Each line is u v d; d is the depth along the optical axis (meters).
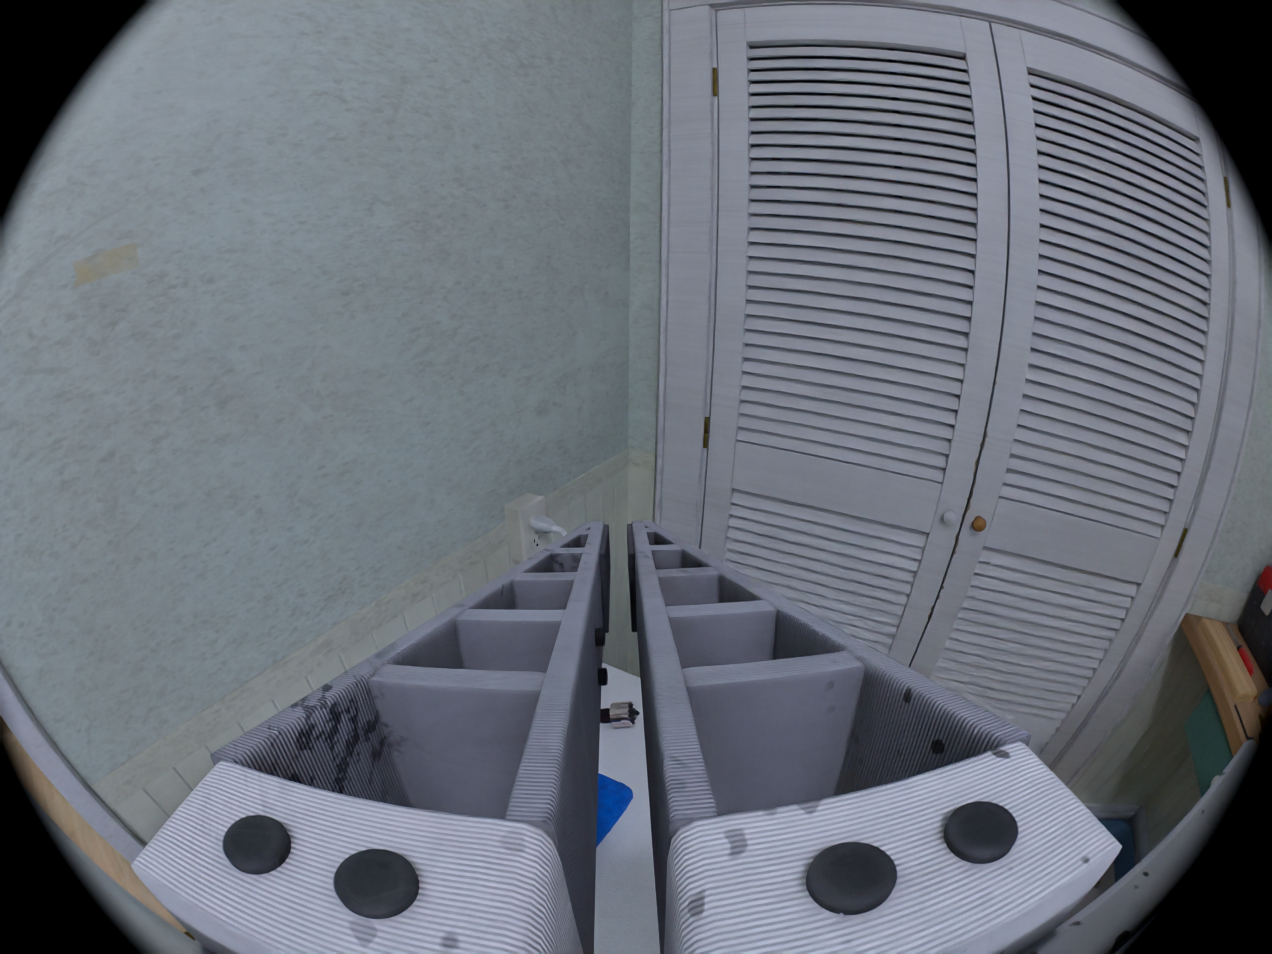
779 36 0.682
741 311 0.962
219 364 0.384
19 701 0.148
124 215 0.231
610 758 0.565
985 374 0.756
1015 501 0.795
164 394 0.333
